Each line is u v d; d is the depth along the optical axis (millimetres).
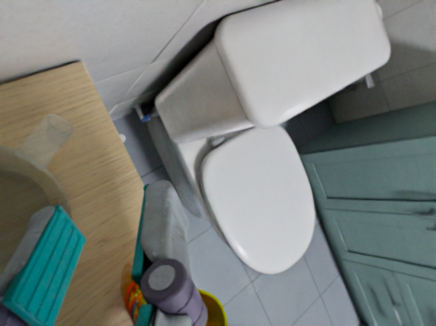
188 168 889
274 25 520
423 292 1294
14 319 106
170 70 736
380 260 1395
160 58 574
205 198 887
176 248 109
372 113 1605
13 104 339
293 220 999
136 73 603
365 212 1342
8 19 235
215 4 419
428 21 1241
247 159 928
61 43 317
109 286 373
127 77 601
